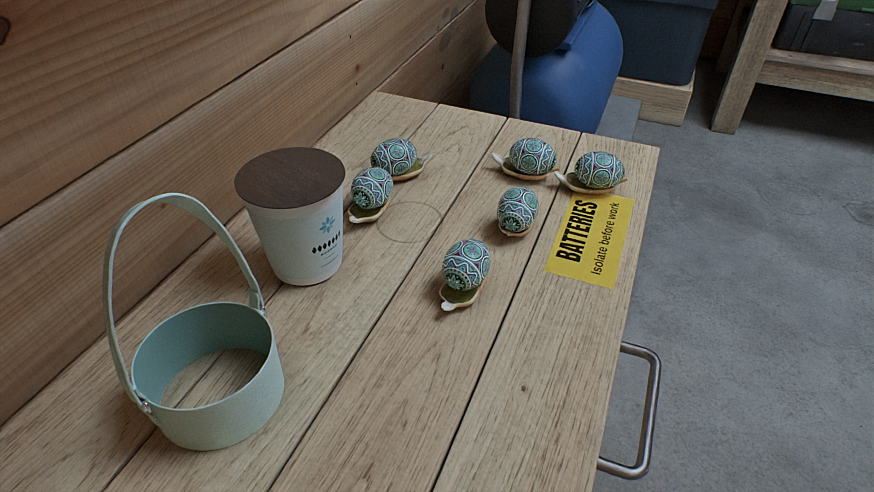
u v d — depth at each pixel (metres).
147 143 0.513
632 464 0.903
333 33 0.756
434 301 0.537
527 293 0.547
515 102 0.959
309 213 0.483
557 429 0.437
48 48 0.410
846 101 1.889
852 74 1.514
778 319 1.144
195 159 0.575
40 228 0.438
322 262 0.533
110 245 0.321
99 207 0.483
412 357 0.486
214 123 0.588
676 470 0.896
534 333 0.509
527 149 0.662
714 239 1.331
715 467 0.901
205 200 0.604
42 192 0.433
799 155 1.624
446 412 0.446
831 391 1.015
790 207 1.433
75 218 0.464
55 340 0.475
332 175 0.504
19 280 0.432
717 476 0.890
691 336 1.106
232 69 0.593
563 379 0.472
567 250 0.595
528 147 0.662
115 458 0.412
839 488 0.879
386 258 0.581
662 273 1.240
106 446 0.419
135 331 0.502
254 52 0.619
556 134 0.779
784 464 0.907
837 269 1.260
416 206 0.649
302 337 0.501
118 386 0.459
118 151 0.488
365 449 0.421
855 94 1.540
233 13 0.575
